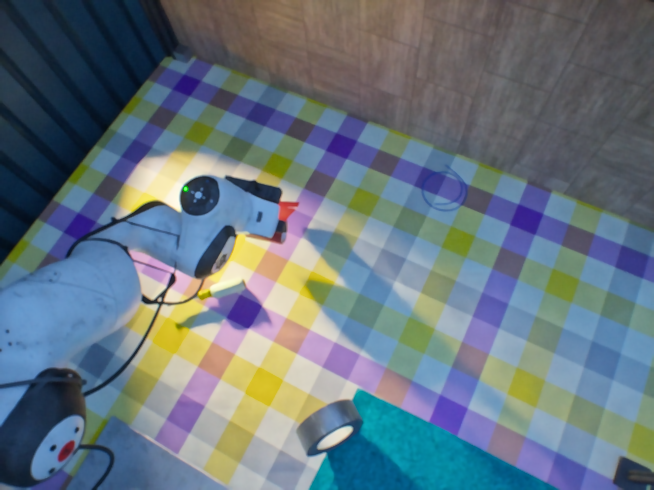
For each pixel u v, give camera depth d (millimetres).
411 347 1093
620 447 985
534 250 1162
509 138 1133
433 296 1135
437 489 975
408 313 1123
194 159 1328
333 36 1117
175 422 1062
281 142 1331
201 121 1376
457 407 1037
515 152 1165
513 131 1106
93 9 1334
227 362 1106
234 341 1124
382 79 1166
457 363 1072
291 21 1140
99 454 1035
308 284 1166
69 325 523
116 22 1415
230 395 1077
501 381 1051
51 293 518
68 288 534
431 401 1045
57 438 473
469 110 1116
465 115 1137
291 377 1084
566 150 1078
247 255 1206
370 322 1121
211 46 1389
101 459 1031
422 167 1271
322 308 1141
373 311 1130
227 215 799
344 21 1060
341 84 1258
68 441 486
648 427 996
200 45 1411
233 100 1398
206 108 1393
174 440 1048
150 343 1135
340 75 1228
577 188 1170
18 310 493
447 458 996
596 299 1107
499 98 1040
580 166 1100
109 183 1316
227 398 1075
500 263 1155
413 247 1186
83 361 1129
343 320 1127
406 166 1275
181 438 1049
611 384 1034
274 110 1375
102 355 1131
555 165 1137
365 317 1126
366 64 1146
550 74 924
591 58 852
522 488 965
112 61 1463
